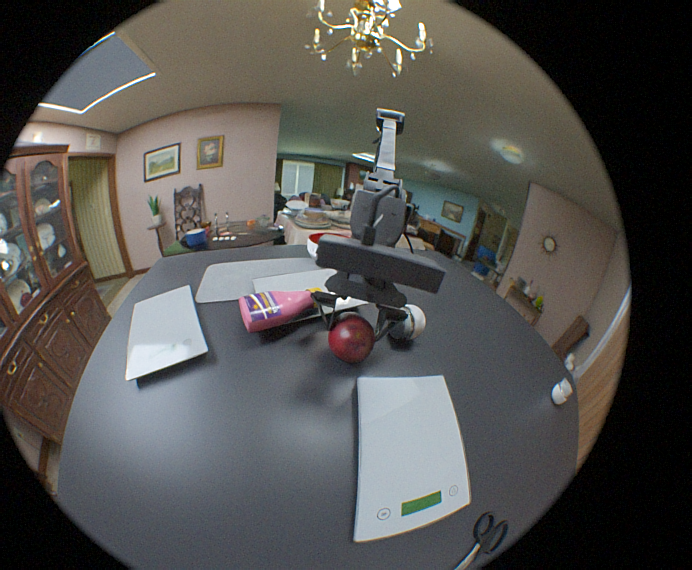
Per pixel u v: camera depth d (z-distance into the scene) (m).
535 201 0.685
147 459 0.085
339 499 0.096
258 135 1.642
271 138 1.715
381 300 0.212
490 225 4.100
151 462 0.085
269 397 0.209
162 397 0.169
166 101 0.683
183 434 0.137
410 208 0.174
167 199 1.720
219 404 0.187
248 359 0.258
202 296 0.374
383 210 0.168
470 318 0.380
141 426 0.119
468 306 0.436
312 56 0.478
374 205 0.130
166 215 1.839
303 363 0.263
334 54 0.430
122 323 0.257
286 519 0.073
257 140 1.684
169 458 0.101
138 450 0.088
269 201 2.249
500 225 3.646
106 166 0.910
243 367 0.244
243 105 1.294
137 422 0.120
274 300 0.286
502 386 0.176
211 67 0.442
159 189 1.587
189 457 0.114
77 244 0.707
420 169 3.607
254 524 0.061
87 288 0.753
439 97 0.550
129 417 0.119
